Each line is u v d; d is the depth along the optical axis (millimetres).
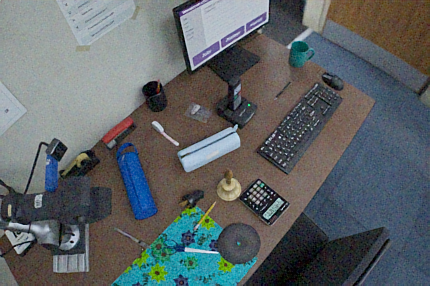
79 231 769
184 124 1024
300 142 953
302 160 939
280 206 834
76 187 480
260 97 1080
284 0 2688
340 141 973
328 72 1115
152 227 831
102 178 918
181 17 802
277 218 815
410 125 1870
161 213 855
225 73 1131
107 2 679
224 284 739
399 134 1831
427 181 1635
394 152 1758
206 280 745
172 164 942
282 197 851
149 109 1064
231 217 845
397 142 1798
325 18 2186
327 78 1091
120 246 799
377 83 2082
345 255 717
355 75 2125
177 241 805
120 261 775
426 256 1384
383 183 1646
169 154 961
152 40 917
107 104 929
